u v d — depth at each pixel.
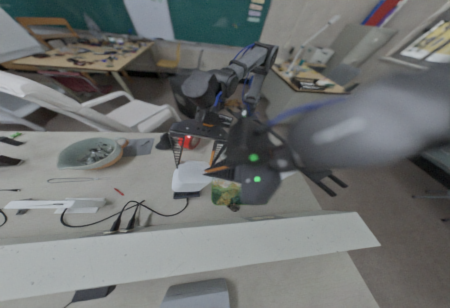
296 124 0.085
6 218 0.349
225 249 0.269
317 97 1.395
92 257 0.241
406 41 1.786
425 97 0.051
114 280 0.224
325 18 1.970
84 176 0.451
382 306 0.779
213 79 0.229
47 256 0.236
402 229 1.102
